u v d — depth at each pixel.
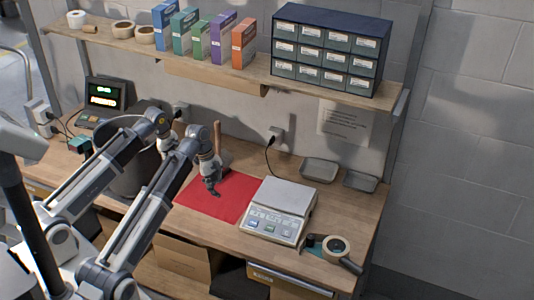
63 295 1.508
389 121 2.098
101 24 2.340
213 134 2.554
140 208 1.467
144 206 1.468
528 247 2.212
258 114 2.384
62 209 1.559
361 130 2.180
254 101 2.347
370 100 1.836
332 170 2.330
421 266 2.564
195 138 1.595
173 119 2.481
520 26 1.694
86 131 2.555
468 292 2.531
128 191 2.136
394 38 1.906
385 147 2.184
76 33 2.256
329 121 2.225
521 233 2.185
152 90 2.598
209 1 2.162
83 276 1.382
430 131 2.077
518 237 2.204
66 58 2.784
